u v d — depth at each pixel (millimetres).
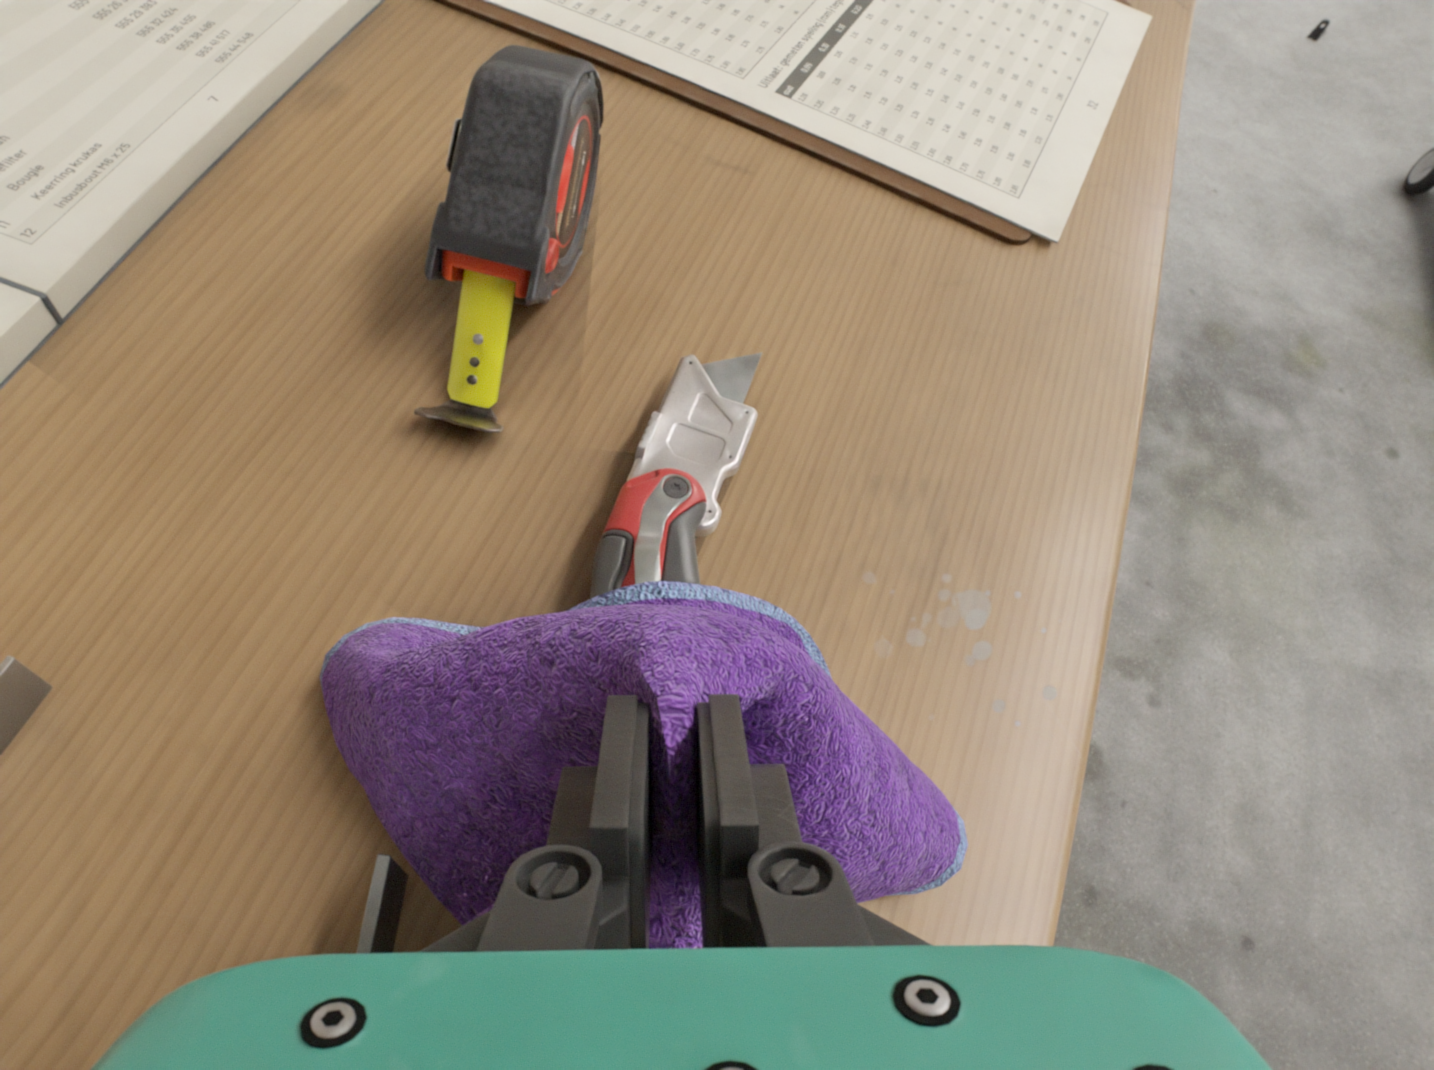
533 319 302
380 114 343
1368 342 1723
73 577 239
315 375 281
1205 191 1890
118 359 275
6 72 312
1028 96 395
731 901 115
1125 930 1117
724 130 362
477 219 255
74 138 302
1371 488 1534
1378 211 1940
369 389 281
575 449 279
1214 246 1800
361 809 220
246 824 215
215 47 334
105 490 253
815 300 323
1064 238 356
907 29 409
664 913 157
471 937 109
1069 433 307
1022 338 326
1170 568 1395
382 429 274
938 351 318
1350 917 1157
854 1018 72
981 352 320
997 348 322
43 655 228
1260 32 2258
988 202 354
